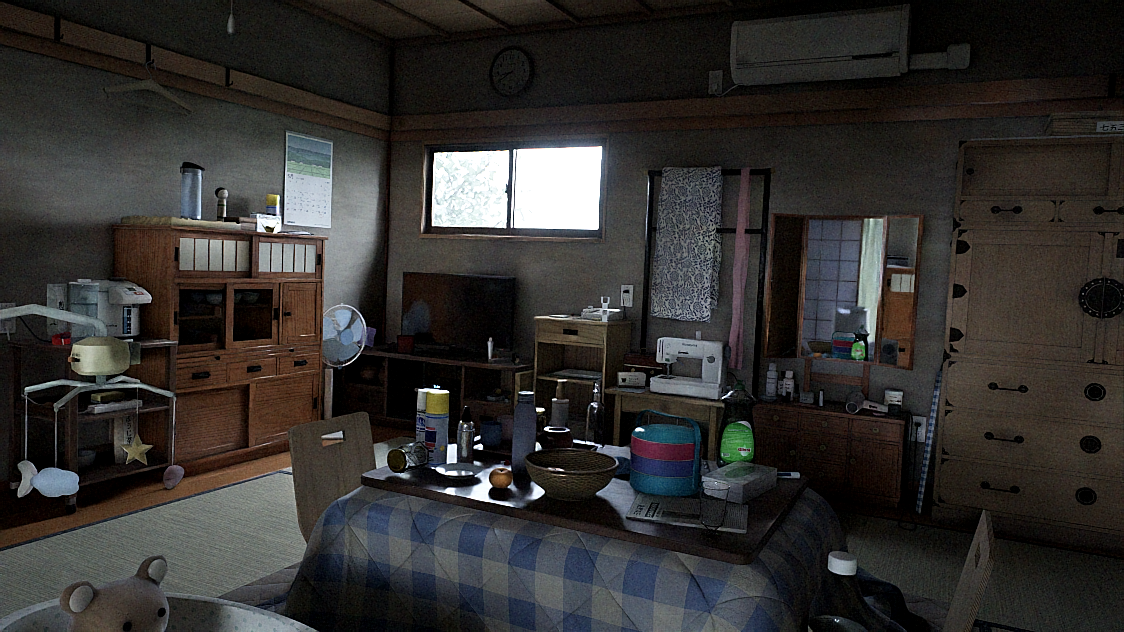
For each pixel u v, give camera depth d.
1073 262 3.024
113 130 3.447
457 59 4.844
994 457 3.164
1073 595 2.564
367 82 4.880
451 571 1.863
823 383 3.928
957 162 3.331
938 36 3.642
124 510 2.981
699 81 4.160
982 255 3.162
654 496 1.984
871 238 3.670
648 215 4.225
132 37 3.497
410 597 1.930
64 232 3.288
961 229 3.200
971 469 3.203
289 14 4.289
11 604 2.172
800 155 3.940
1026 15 3.482
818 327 3.792
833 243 3.748
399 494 2.029
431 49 4.929
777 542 1.818
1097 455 3.007
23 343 2.986
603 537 1.774
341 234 4.764
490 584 1.814
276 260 3.802
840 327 3.746
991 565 1.585
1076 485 3.041
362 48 4.820
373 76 4.926
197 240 3.421
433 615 1.912
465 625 1.871
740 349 4.070
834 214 3.876
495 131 4.725
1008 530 3.154
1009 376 3.131
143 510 2.992
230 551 2.623
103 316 3.114
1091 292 2.996
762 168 4.027
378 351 4.614
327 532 2.007
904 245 3.555
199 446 3.501
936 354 3.692
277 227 4.088
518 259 4.697
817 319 3.793
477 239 4.823
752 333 4.080
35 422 3.234
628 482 2.128
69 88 3.267
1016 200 3.106
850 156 3.833
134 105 3.526
